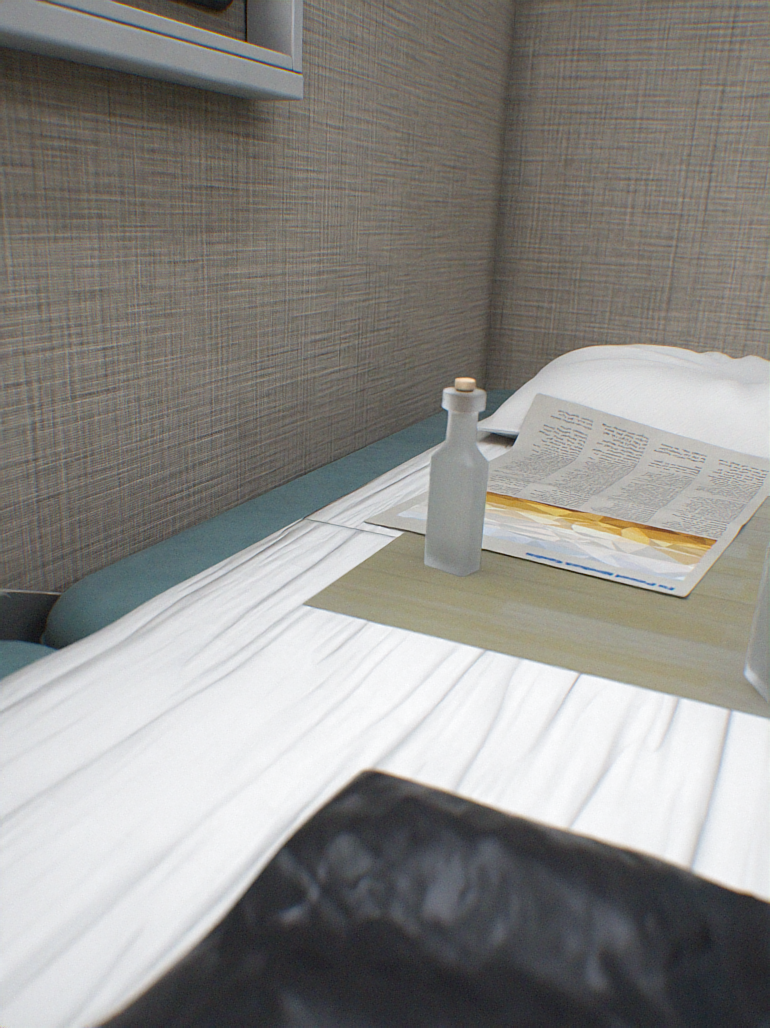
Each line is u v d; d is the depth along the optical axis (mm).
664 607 494
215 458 732
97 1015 234
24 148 511
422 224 1014
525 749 362
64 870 284
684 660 436
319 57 766
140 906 271
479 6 1050
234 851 296
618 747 366
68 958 251
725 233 1126
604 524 620
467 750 359
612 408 785
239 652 427
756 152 1088
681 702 400
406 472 723
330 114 798
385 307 966
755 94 1073
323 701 390
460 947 259
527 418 806
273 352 782
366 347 942
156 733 357
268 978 239
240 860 292
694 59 1089
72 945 256
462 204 1110
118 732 357
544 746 365
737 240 1122
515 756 357
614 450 776
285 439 826
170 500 688
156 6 584
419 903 271
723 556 574
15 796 317
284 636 442
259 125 706
